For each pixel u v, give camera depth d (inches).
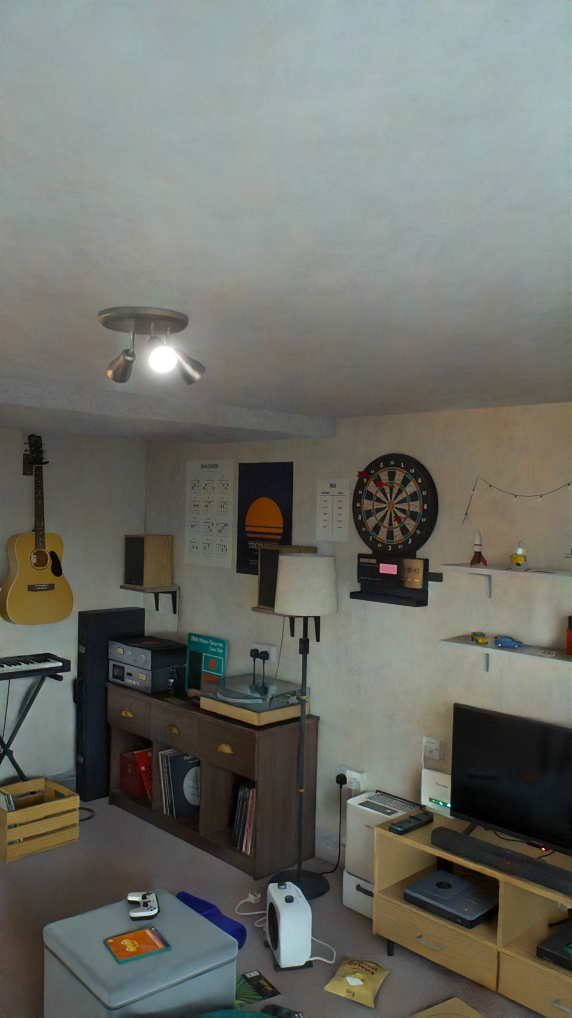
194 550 185.75
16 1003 108.94
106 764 186.28
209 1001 98.66
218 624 179.89
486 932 111.34
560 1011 101.31
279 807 150.66
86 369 101.16
